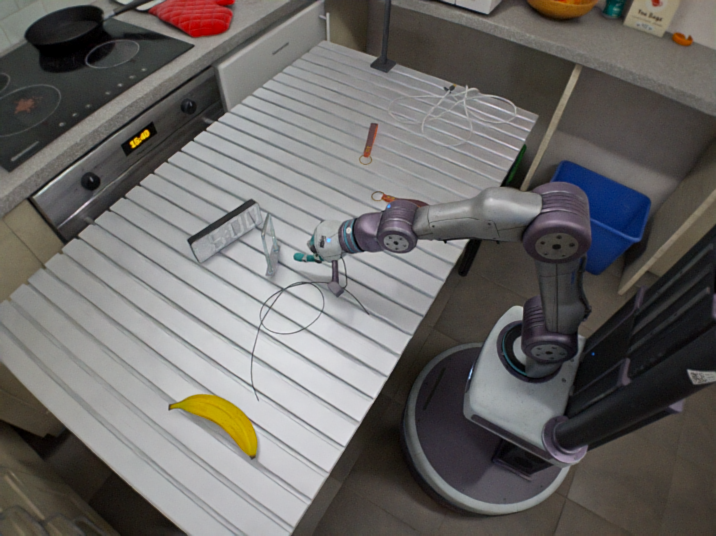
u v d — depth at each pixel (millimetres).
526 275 1818
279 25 1335
